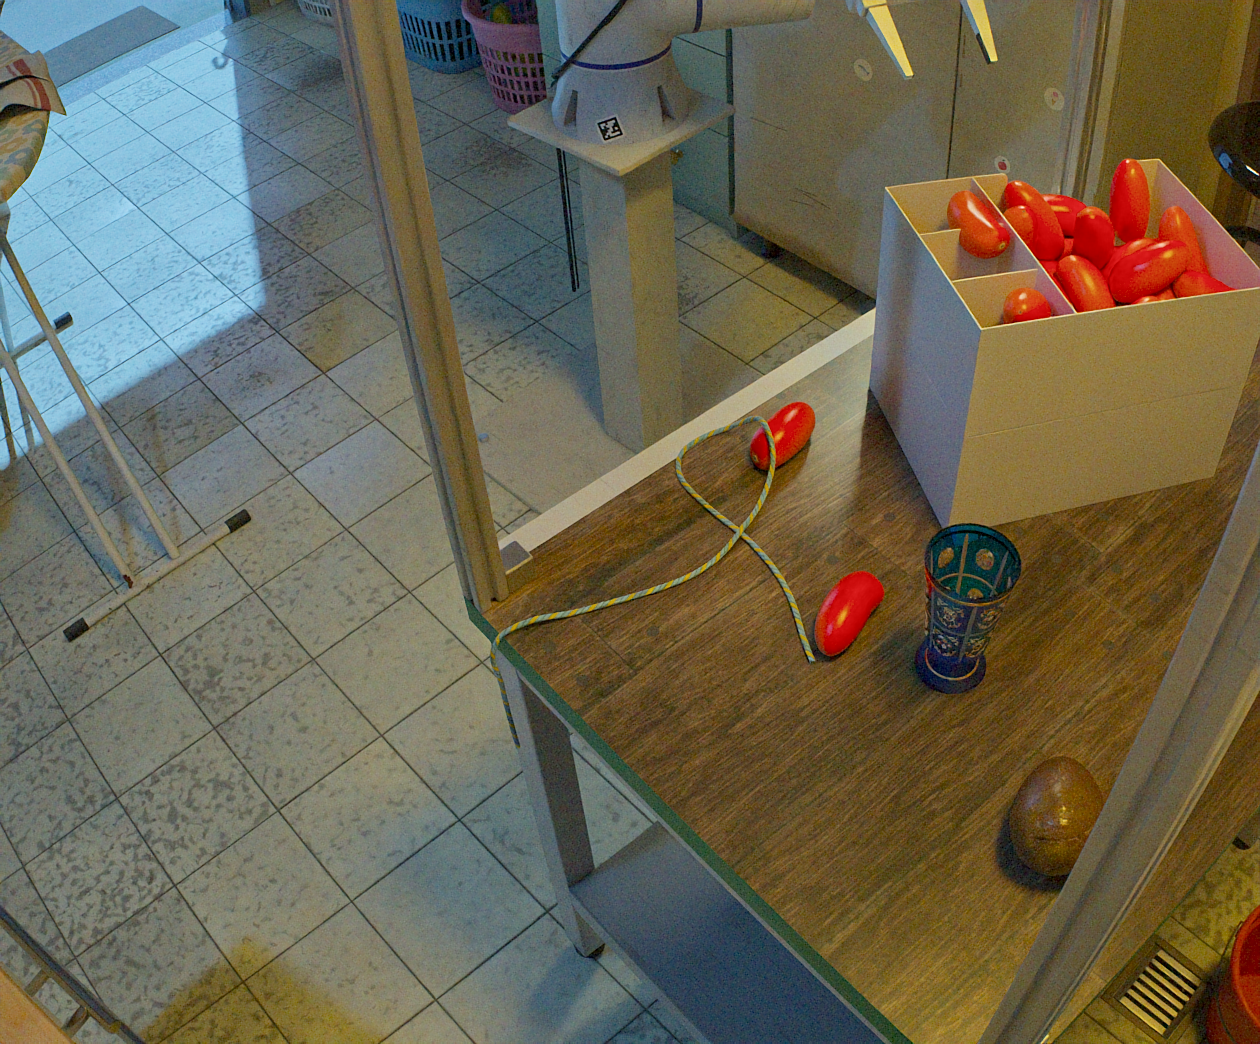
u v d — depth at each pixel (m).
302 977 1.581
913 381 1.084
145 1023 1.529
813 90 2.143
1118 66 1.628
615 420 2.182
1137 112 1.749
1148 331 0.948
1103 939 0.535
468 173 2.891
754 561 1.073
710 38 2.299
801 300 2.488
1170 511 1.084
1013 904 0.843
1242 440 1.142
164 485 2.237
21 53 1.660
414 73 3.292
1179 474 1.095
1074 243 1.052
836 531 1.091
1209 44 1.824
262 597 2.039
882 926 0.841
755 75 2.234
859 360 1.242
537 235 2.693
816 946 0.835
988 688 0.970
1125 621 1.005
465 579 1.039
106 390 2.442
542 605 1.053
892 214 1.041
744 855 0.887
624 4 1.546
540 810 1.308
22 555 2.138
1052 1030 0.775
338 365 2.435
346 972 1.586
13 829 1.742
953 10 1.795
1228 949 1.514
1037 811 0.824
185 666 1.948
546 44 2.716
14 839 1.730
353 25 0.656
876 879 0.866
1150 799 0.459
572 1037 1.516
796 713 0.967
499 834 1.724
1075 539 1.069
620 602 1.048
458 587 2.032
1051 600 1.025
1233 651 0.375
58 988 1.561
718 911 1.382
